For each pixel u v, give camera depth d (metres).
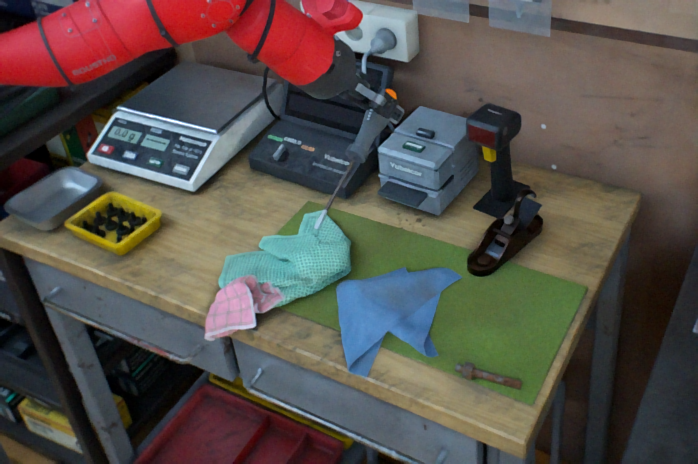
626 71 1.316
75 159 1.968
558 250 1.310
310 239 1.334
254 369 1.285
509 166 1.377
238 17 0.794
